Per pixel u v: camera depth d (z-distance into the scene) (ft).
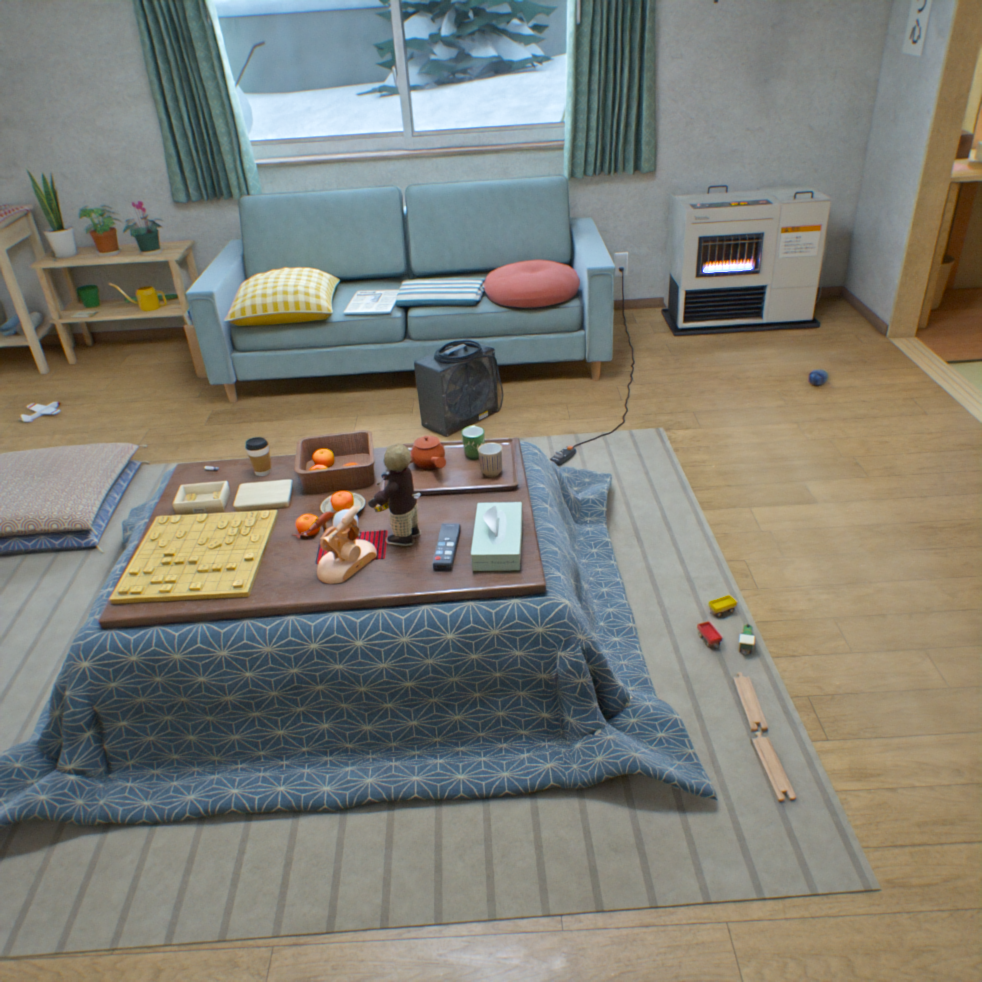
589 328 12.166
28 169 13.816
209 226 14.372
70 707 6.495
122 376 14.001
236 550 7.147
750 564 8.867
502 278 12.147
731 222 13.258
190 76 12.813
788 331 14.052
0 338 14.214
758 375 12.699
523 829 6.313
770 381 12.504
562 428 11.629
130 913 5.912
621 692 6.843
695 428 11.420
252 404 12.819
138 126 13.512
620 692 6.840
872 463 10.418
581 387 12.688
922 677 7.395
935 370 12.485
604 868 6.008
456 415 11.803
